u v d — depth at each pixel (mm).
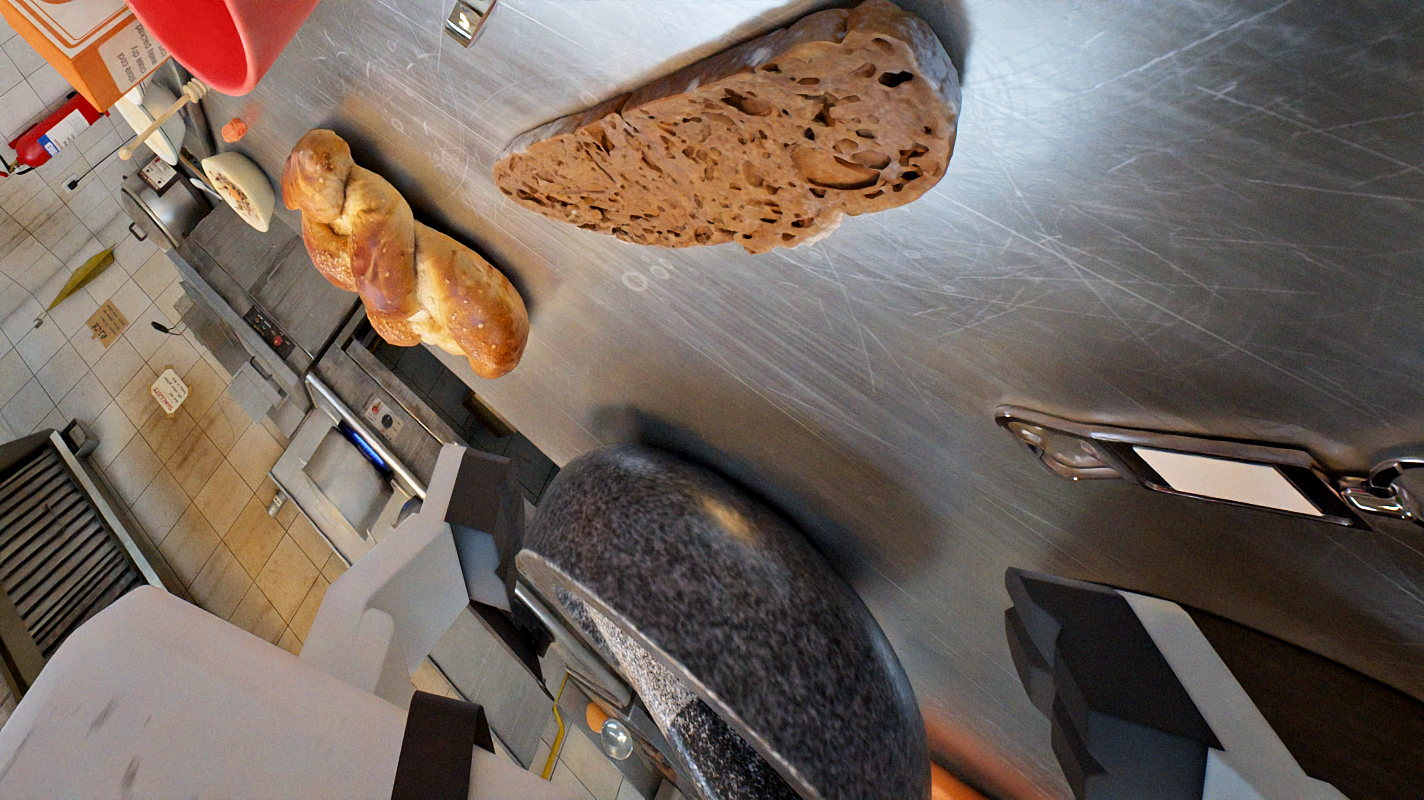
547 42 228
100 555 2241
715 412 308
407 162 378
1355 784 155
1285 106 109
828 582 283
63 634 2016
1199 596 182
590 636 385
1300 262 120
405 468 1968
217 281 2419
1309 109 107
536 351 423
